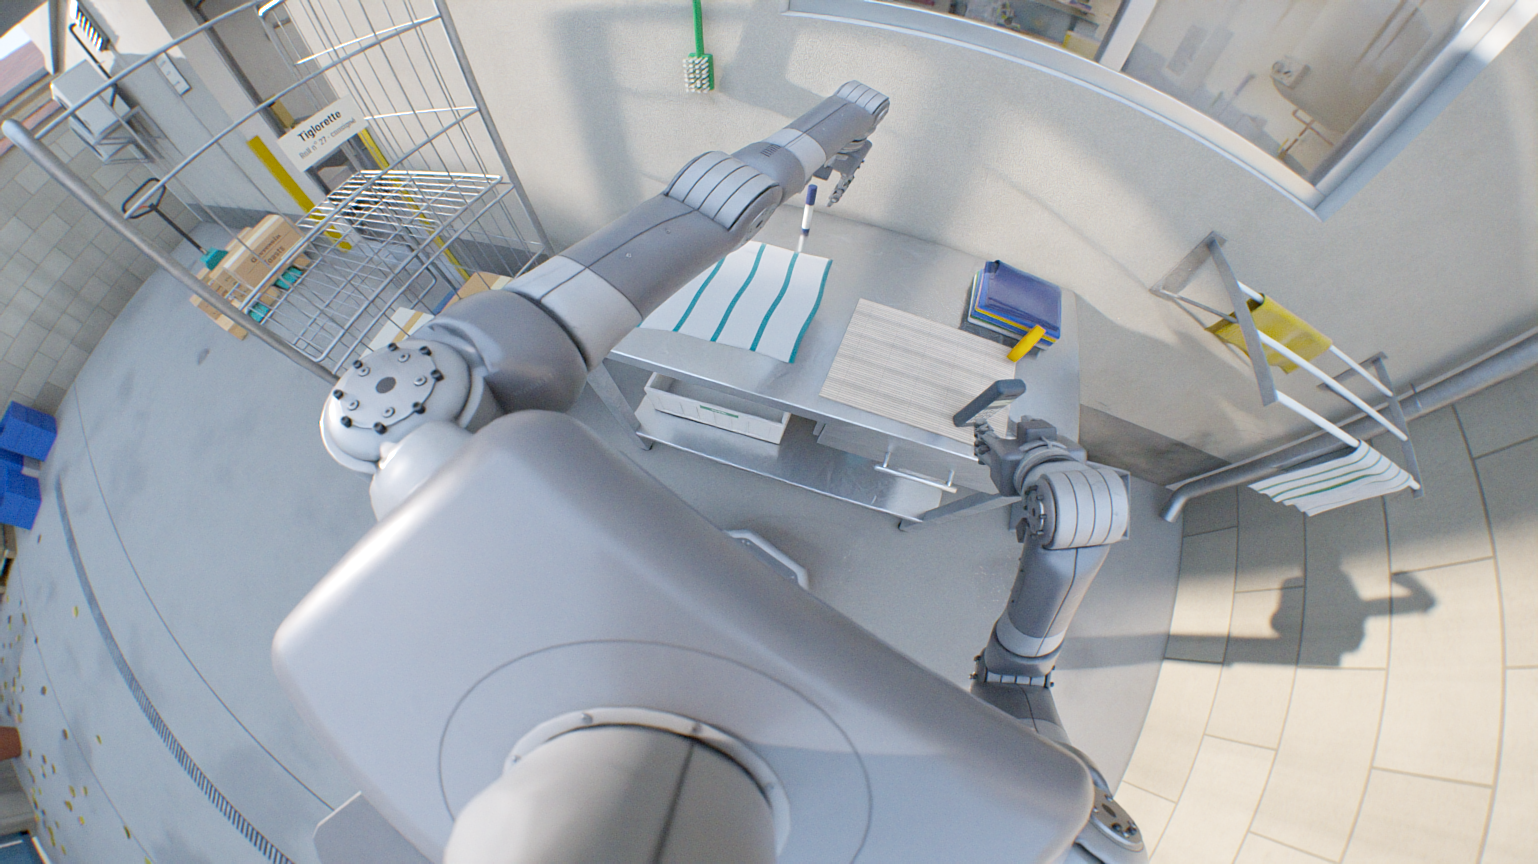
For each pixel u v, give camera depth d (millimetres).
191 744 632
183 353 1777
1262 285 562
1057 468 314
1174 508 1296
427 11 570
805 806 79
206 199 2084
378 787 68
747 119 766
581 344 264
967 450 673
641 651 101
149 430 1463
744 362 746
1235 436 991
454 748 81
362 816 77
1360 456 346
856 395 714
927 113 628
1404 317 344
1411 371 396
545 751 72
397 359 192
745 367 741
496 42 663
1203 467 1221
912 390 720
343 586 103
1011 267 771
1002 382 551
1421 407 364
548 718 90
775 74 648
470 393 201
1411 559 340
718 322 785
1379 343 431
